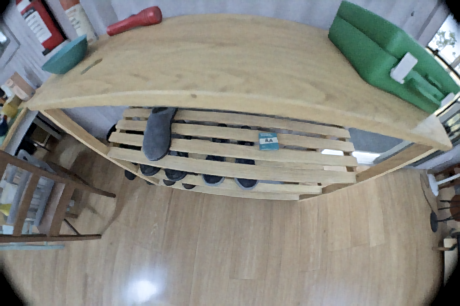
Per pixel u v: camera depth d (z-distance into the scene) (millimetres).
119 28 236
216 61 145
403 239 594
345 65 161
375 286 466
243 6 258
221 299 575
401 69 95
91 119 820
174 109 497
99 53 198
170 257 700
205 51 158
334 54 177
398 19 147
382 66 111
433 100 85
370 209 789
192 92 121
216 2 254
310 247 716
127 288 553
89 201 827
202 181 625
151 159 405
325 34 233
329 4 206
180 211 849
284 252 716
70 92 138
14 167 295
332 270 614
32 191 278
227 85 123
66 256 563
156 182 839
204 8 279
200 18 247
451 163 638
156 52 165
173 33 202
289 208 854
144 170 585
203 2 264
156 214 831
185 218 828
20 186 256
